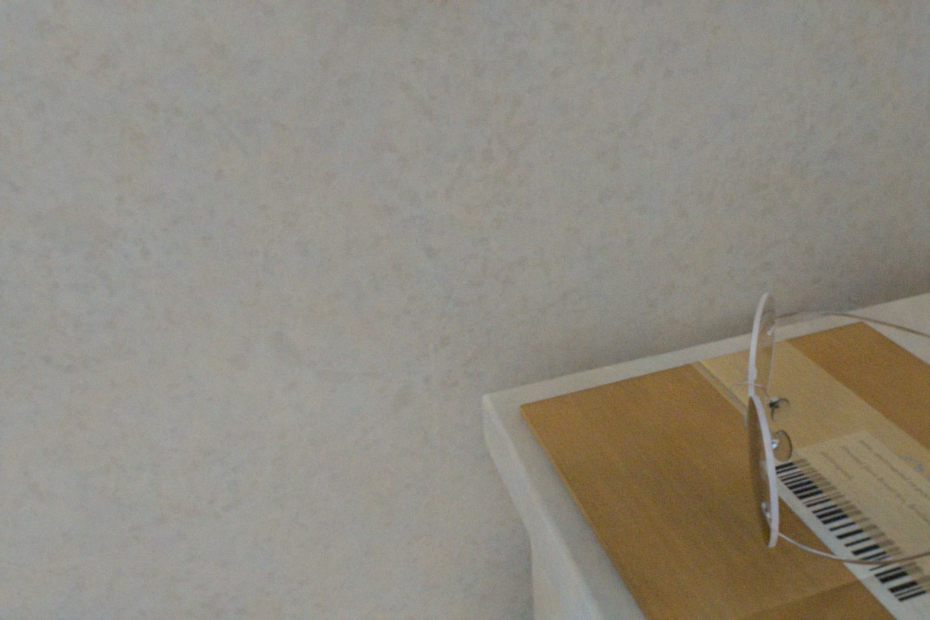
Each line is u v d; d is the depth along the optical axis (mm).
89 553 373
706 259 385
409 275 346
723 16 327
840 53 349
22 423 332
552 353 388
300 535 402
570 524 265
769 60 342
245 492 379
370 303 348
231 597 409
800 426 293
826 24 341
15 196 288
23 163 283
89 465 350
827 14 339
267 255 324
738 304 404
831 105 361
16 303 307
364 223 329
